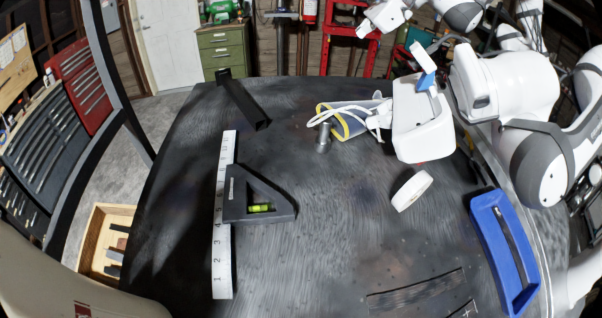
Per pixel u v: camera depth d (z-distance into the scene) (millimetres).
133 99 2265
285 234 265
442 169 356
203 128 416
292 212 268
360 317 185
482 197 269
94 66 1401
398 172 348
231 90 470
